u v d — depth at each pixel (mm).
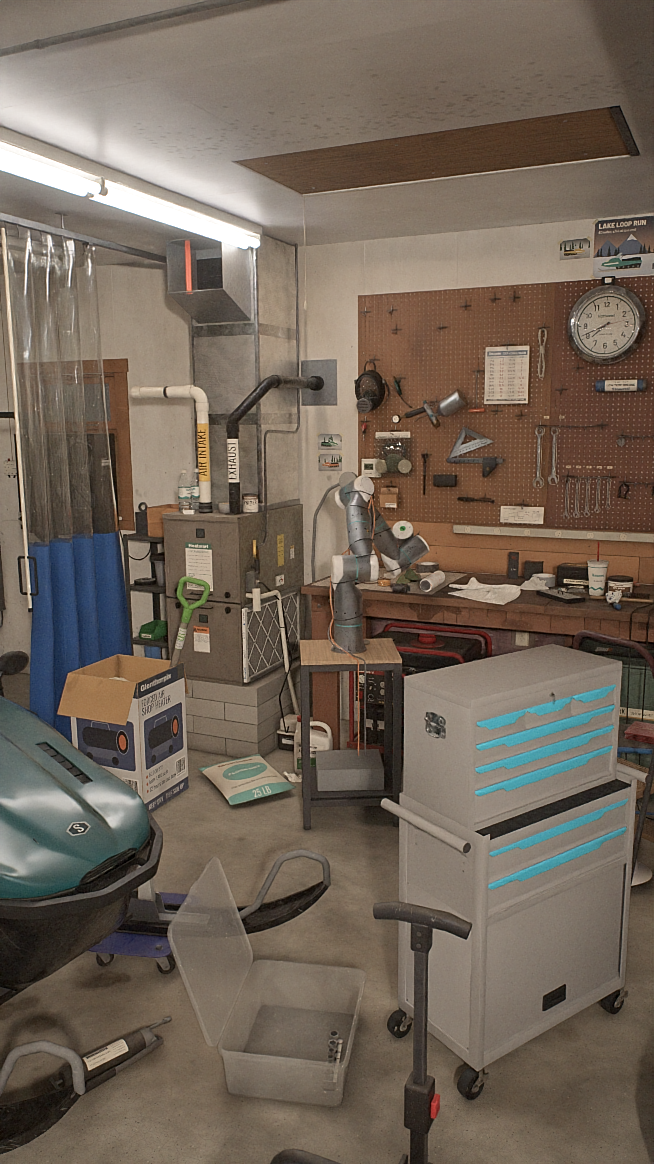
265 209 4084
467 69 2447
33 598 4127
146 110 2753
